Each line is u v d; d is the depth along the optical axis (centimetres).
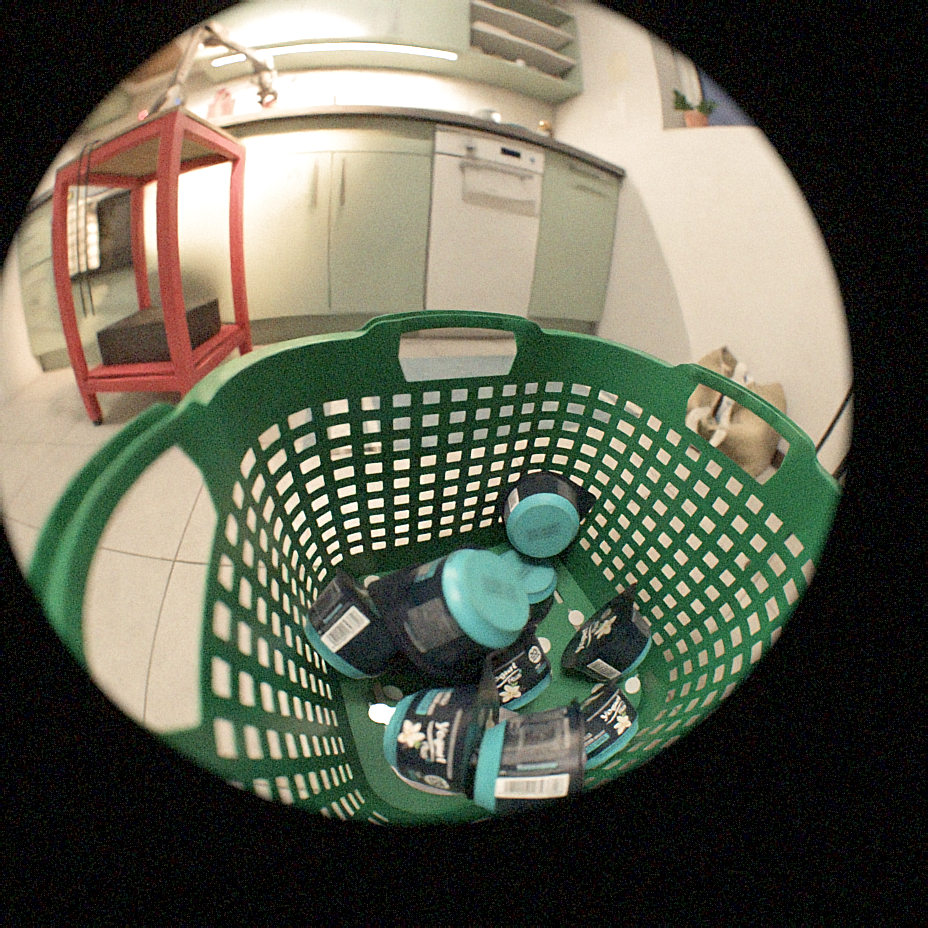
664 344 100.3
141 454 9.1
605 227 113.8
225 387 17.1
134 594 25.1
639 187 93.7
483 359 109.1
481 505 37.0
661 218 88.1
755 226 48.5
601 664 19.2
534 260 115.1
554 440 35.6
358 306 111.8
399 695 21.6
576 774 5.8
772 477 13.4
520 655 19.8
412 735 11.2
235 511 15.3
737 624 12.0
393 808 9.5
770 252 46.0
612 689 14.8
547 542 30.2
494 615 16.3
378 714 19.9
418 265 109.1
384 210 97.2
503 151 91.3
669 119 65.9
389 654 17.8
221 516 13.3
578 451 35.0
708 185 60.9
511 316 30.9
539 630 29.1
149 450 9.6
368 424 68.7
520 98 121.4
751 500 43.0
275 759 6.1
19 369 64.4
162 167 34.7
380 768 14.2
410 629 17.2
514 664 19.1
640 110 73.6
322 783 7.3
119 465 7.8
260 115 67.0
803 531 9.1
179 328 50.7
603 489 32.8
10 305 52.1
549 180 100.6
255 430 20.5
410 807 9.9
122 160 38.8
